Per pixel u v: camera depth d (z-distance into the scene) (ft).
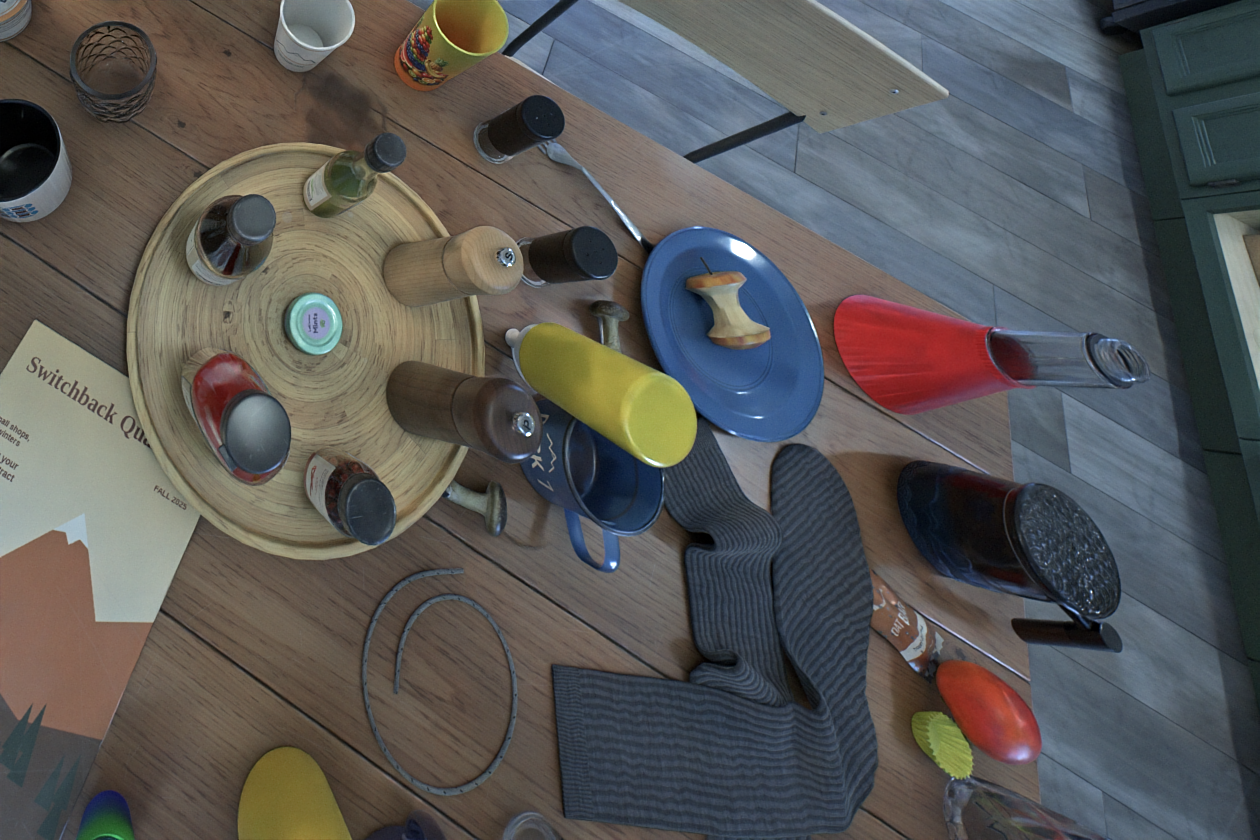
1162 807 3.680
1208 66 5.606
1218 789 3.763
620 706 1.607
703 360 2.033
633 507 1.661
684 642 1.701
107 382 1.755
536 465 1.746
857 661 1.727
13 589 1.530
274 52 2.318
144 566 1.588
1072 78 6.264
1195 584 4.271
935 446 2.042
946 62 6.097
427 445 1.741
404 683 1.574
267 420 1.175
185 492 1.580
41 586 1.540
